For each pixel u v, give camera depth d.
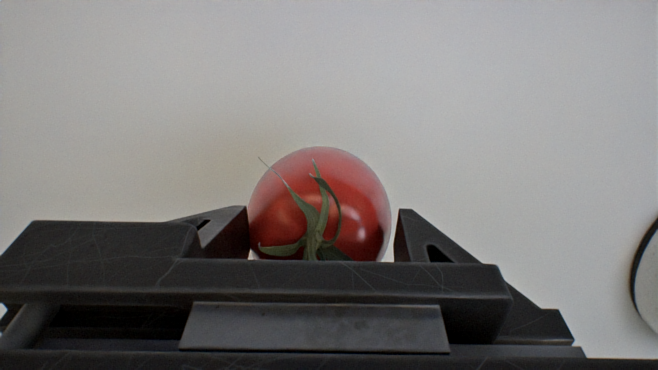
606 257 0.391
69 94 0.278
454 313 0.065
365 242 0.119
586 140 0.345
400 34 0.295
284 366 0.053
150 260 0.067
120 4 0.264
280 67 0.291
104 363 0.052
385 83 0.305
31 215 0.303
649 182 0.368
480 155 0.336
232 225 0.104
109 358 0.053
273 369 0.052
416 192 0.340
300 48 0.289
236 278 0.064
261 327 0.060
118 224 0.074
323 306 0.063
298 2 0.278
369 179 0.130
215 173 0.311
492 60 0.310
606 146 0.350
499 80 0.317
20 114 0.279
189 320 0.061
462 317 0.066
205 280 0.064
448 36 0.300
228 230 0.099
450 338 0.070
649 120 0.347
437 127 0.323
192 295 0.063
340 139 0.315
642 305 0.392
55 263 0.066
